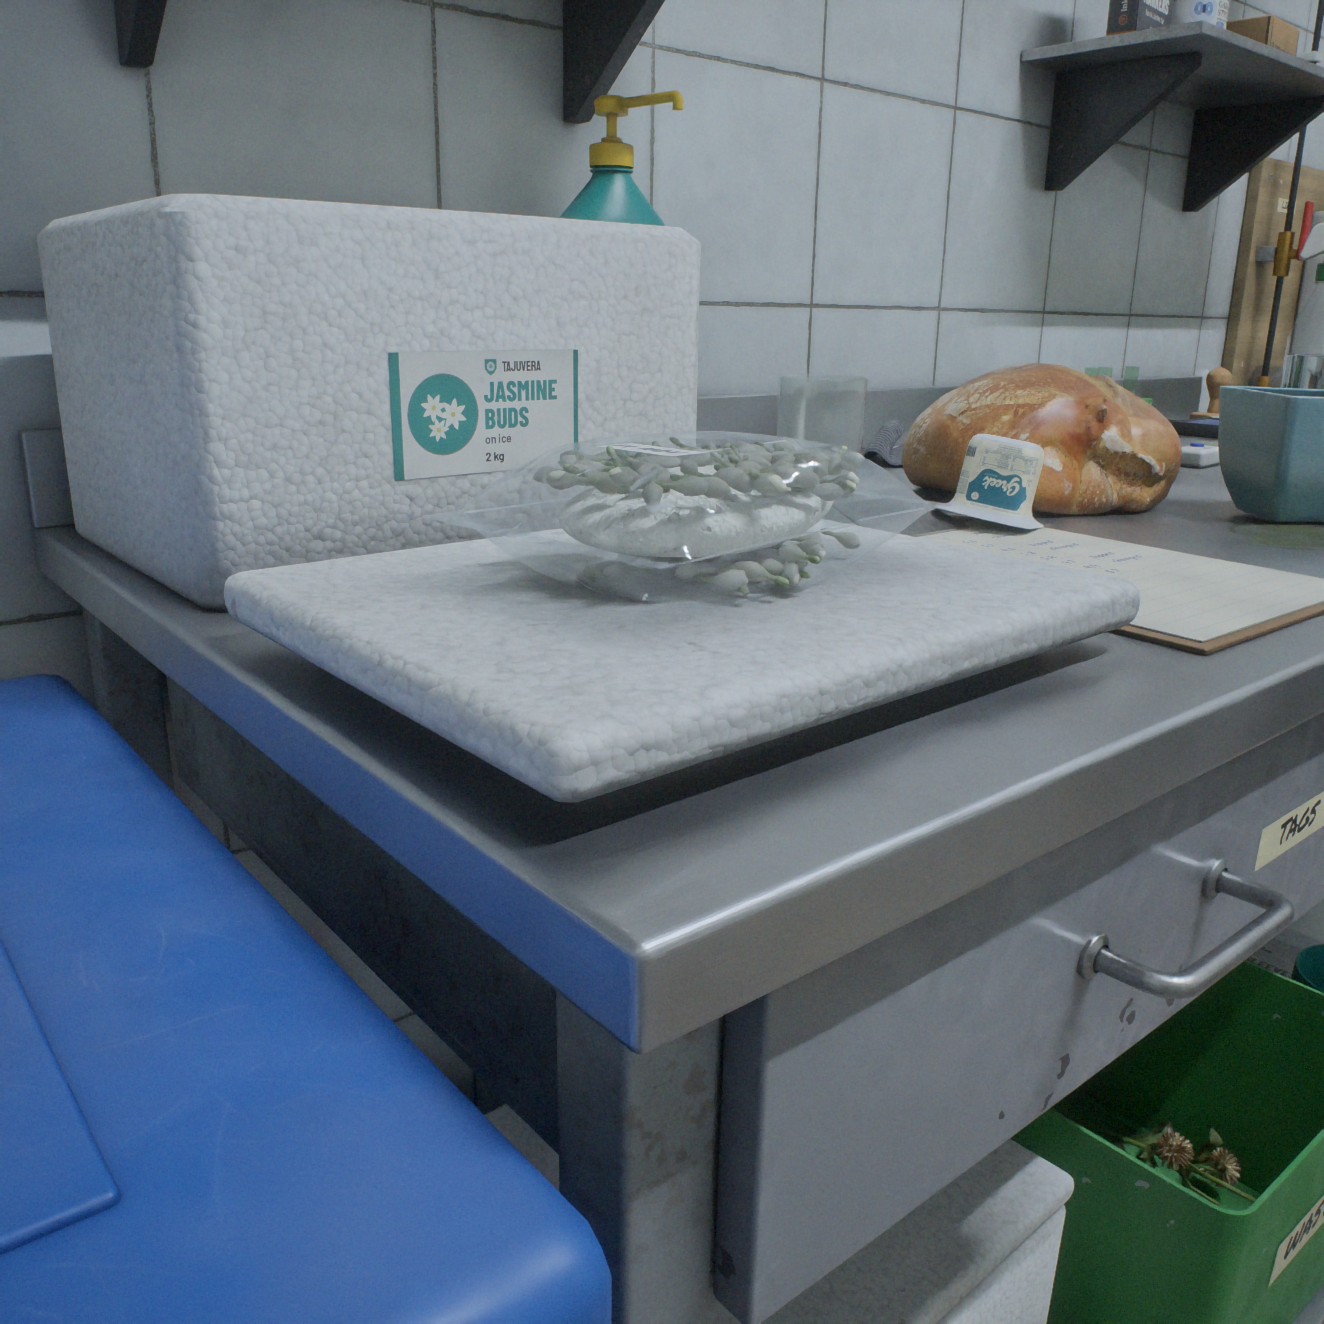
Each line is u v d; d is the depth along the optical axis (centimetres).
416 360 53.6
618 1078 30.3
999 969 38.6
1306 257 121.3
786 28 98.5
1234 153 140.6
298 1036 29.9
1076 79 121.8
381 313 52.0
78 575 61.8
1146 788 39.1
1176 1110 114.9
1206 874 48.5
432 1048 101.3
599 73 82.5
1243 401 78.4
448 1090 28.4
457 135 81.9
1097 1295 86.1
